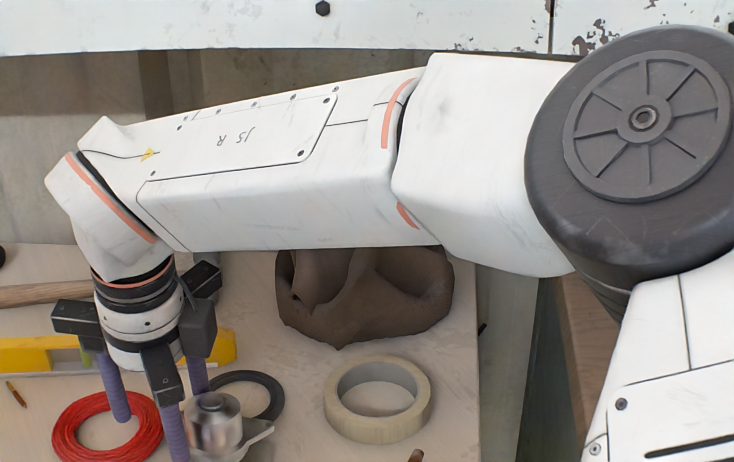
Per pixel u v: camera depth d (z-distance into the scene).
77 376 0.862
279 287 0.925
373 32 0.613
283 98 0.465
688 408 0.240
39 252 1.070
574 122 0.302
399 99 0.390
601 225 0.277
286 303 0.906
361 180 0.389
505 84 0.361
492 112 0.357
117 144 0.535
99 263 0.566
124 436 0.788
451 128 0.367
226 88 1.011
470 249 0.386
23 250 1.075
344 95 0.433
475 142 0.354
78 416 0.792
